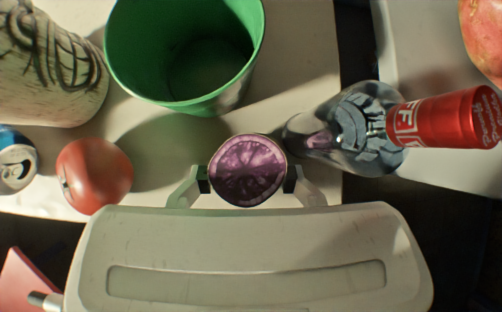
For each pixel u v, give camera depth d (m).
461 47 0.161
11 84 0.079
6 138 0.122
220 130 0.182
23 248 0.915
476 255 1.194
